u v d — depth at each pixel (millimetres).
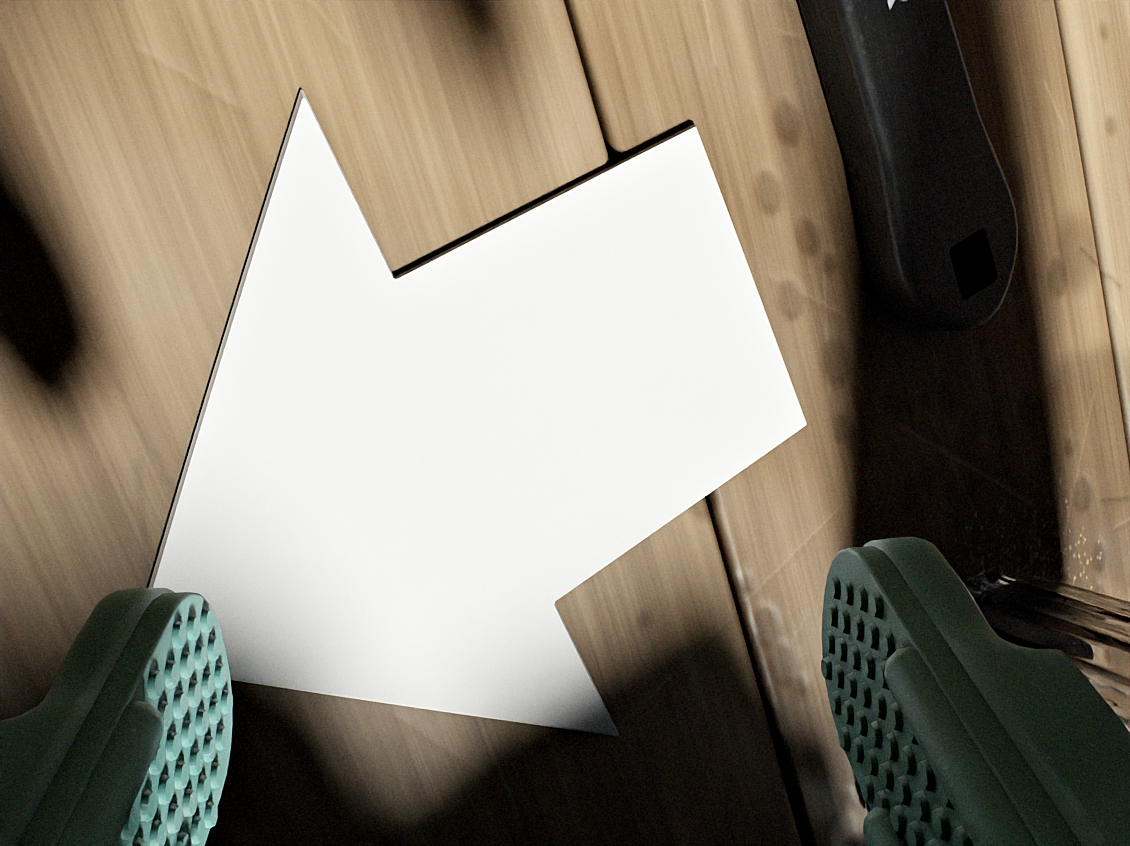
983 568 243
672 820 205
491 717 182
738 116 196
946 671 92
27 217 140
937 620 98
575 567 187
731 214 197
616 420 188
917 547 111
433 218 168
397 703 173
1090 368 256
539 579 183
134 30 144
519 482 180
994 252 215
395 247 166
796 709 219
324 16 157
